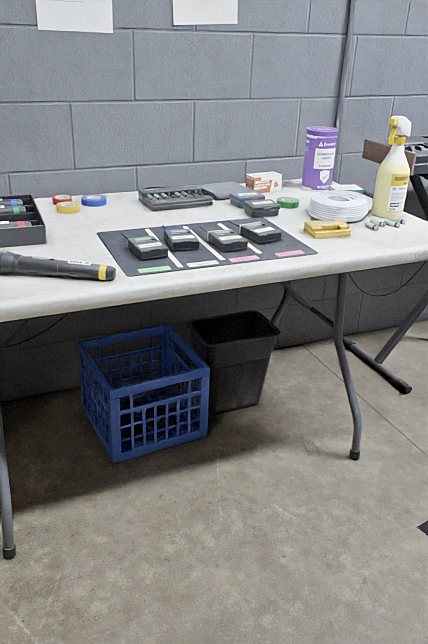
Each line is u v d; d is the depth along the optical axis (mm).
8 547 1550
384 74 2243
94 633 1390
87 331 2203
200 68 1964
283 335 2585
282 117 2152
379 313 2757
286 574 1552
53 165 1909
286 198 1924
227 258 1477
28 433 2028
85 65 1824
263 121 2130
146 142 1995
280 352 2575
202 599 1478
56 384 2245
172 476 1863
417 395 2316
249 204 1795
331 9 2057
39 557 1575
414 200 2556
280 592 1504
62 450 1956
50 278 1337
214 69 1983
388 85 2270
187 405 2122
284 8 1991
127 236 1596
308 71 2118
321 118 2216
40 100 1815
